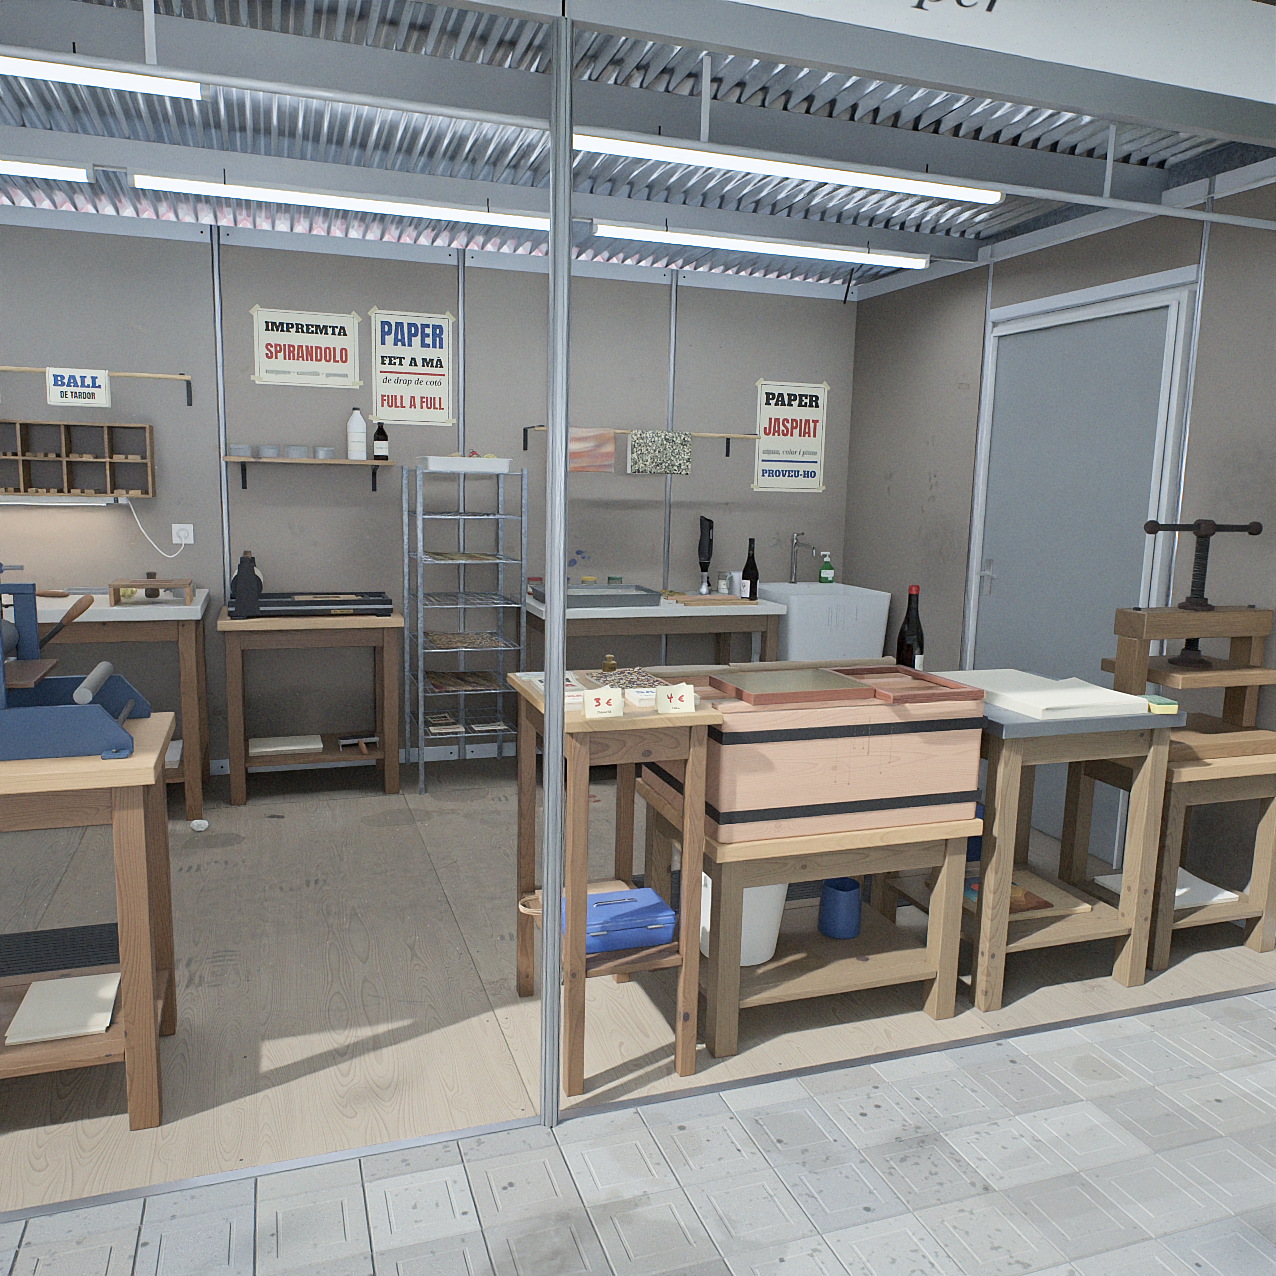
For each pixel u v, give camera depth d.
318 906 3.377
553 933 2.197
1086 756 2.792
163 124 3.401
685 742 2.340
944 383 4.795
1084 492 3.989
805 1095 2.403
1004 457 4.416
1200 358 3.480
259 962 2.984
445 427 4.890
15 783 2.012
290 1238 1.916
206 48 2.602
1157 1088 2.470
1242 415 3.336
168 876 2.539
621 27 1.953
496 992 2.845
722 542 5.442
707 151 2.099
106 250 4.329
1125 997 2.905
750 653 5.596
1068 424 4.058
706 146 2.091
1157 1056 2.606
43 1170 2.083
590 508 5.181
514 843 3.998
